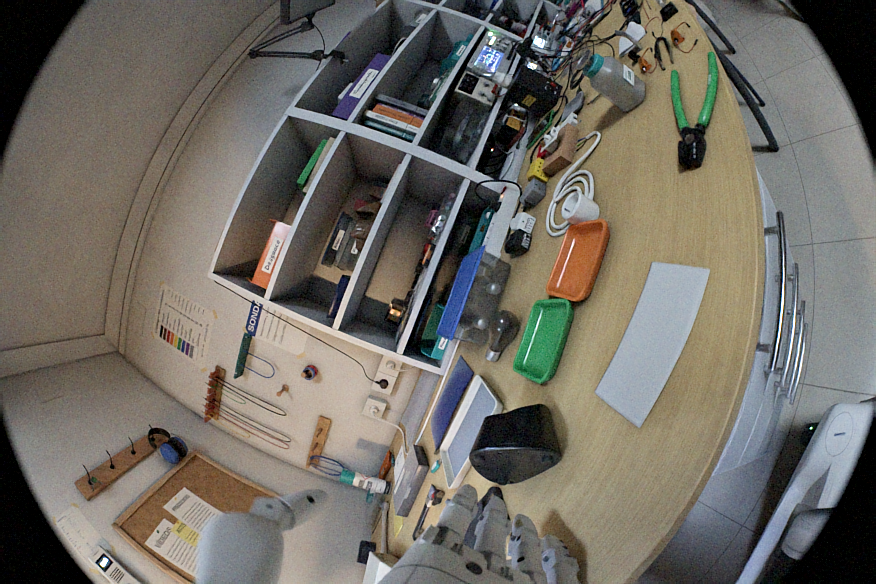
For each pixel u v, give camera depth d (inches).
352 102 29.71
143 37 12.36
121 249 31.70
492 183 31.84
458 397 22.99
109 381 24.33
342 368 42.78
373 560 17.01
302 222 29.18
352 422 42.82
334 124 28.71
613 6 15.42
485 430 11.04
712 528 10.45
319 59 29.53
